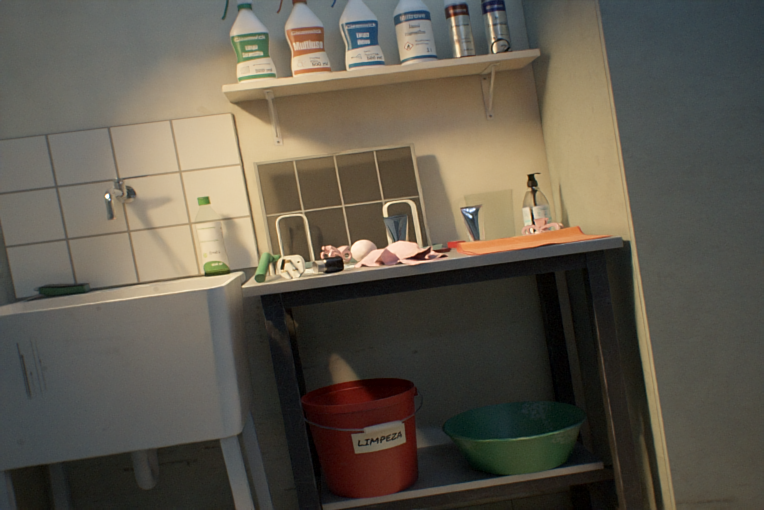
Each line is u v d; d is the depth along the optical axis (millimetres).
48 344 1555
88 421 1579
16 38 2017
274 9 2061
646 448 1787
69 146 2033
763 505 1700
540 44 2015
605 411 1745
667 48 1631
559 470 1818
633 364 1774
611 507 1837
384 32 2086
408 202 2042
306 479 1673
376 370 2132
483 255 1646
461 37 1988
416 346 2136
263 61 1959
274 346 1654
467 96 2111
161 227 2061
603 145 1720
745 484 1694
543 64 2019
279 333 1653
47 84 2029
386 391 1971
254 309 2099
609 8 1618
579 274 2032
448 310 2138
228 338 1602
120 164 2045
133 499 2101
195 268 2073
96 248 2051
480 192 2127
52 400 1568
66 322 1553
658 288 1657
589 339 2045
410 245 1735
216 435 1604
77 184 2039
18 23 2016
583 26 1713
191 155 2057
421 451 2078
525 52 1945
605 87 1654
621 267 1742
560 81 1917
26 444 1574
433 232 2123
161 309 1565
